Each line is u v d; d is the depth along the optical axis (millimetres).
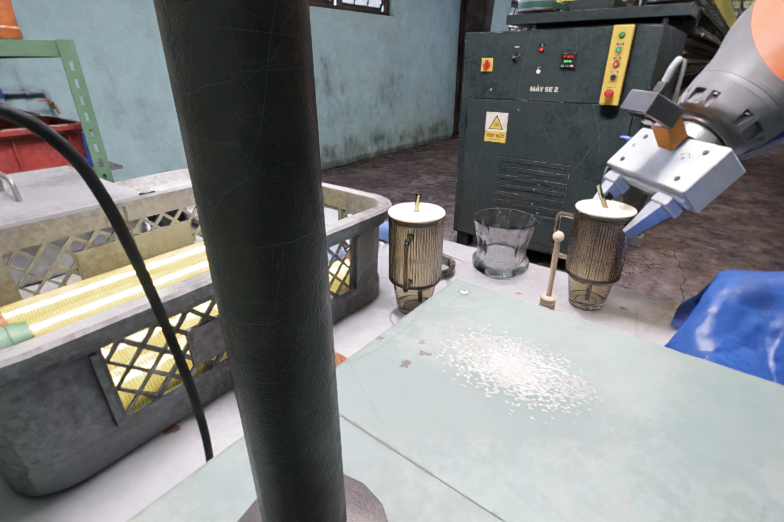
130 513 297
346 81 4727
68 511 298
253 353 112
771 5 421
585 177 2159
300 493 136
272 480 133
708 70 453
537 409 253
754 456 222
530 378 277
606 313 533
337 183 4248
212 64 82
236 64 82
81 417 305
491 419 246
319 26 4246
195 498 201
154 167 3346
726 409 253
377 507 185
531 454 224
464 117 2463
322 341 120
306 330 113
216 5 78
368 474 213
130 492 312
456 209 2712
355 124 5019
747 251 2707
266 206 95
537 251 2465
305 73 92
